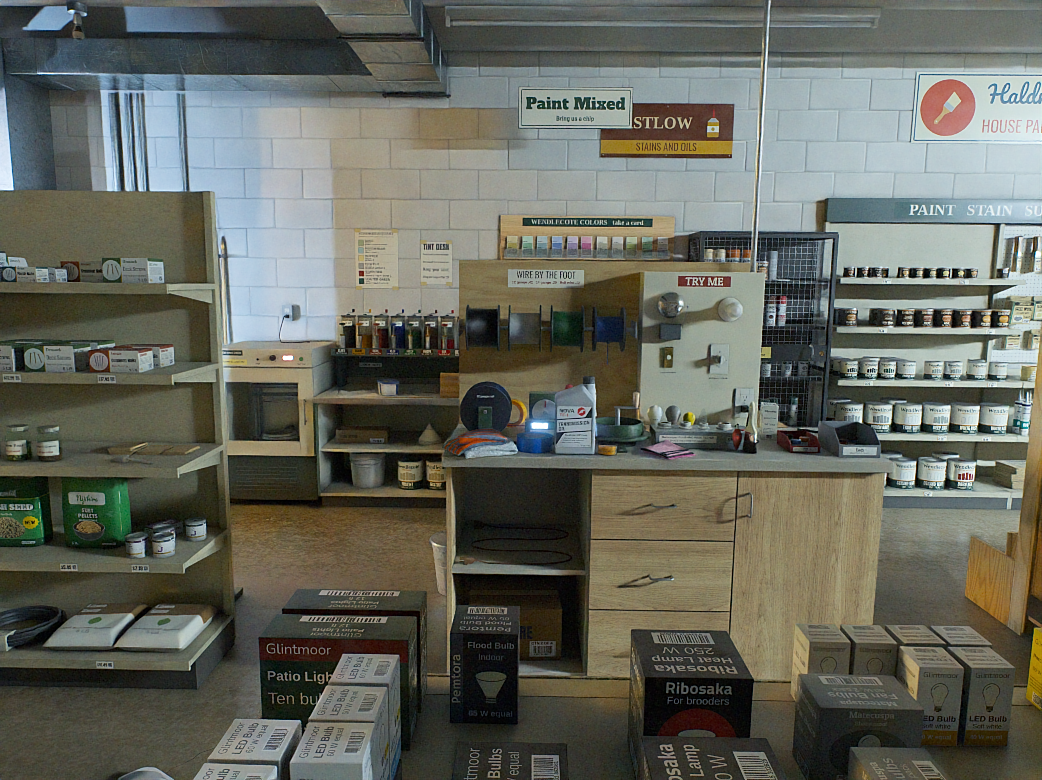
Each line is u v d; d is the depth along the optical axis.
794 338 5.479
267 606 3.551
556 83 5.262
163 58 4.788
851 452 2.628
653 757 0.770
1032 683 1.186
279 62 4.779
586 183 5.359
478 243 5.437
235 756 0.655
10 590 3.164
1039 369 3.219
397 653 1.030
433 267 5.463
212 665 2.961
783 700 1.187
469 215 5.405
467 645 1.100
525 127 4.840
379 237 5.439
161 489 3.087
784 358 5.120
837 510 2.631
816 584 2.672
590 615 2.704
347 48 4.759
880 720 0.952
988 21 5.029
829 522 2.638
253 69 4.788
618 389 3.137
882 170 5.309
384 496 5.039
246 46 4.768
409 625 1.070
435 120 5.314
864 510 2.629
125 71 4.804
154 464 2.692
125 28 5.140
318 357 5.096
